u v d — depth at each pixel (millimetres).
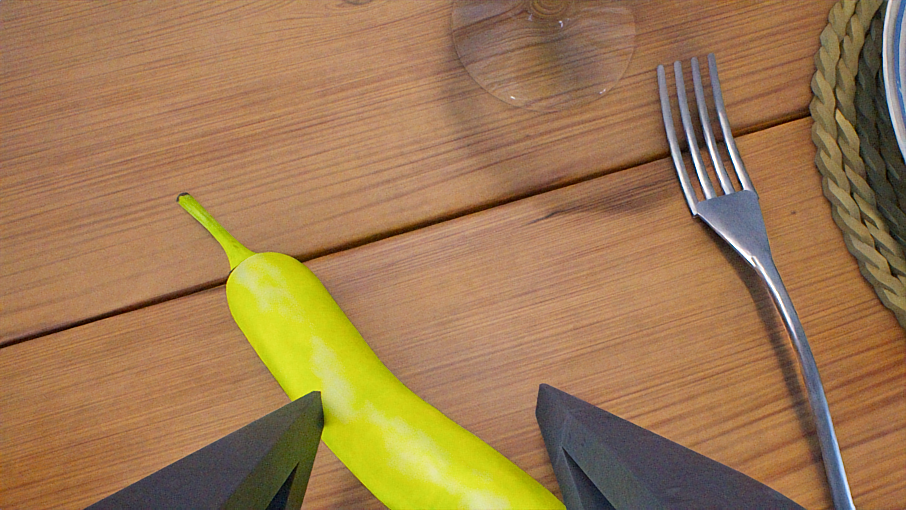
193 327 153
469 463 112
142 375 149
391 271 160
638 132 174
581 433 101
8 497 141
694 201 168
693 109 177
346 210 162
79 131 161
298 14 174
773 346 163
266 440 89
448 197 165
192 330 152
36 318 150
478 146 169
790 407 160
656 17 183
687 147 176
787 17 187
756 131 182
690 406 158
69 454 144
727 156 175
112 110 163
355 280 158
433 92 172
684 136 175
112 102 164
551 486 151
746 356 162
